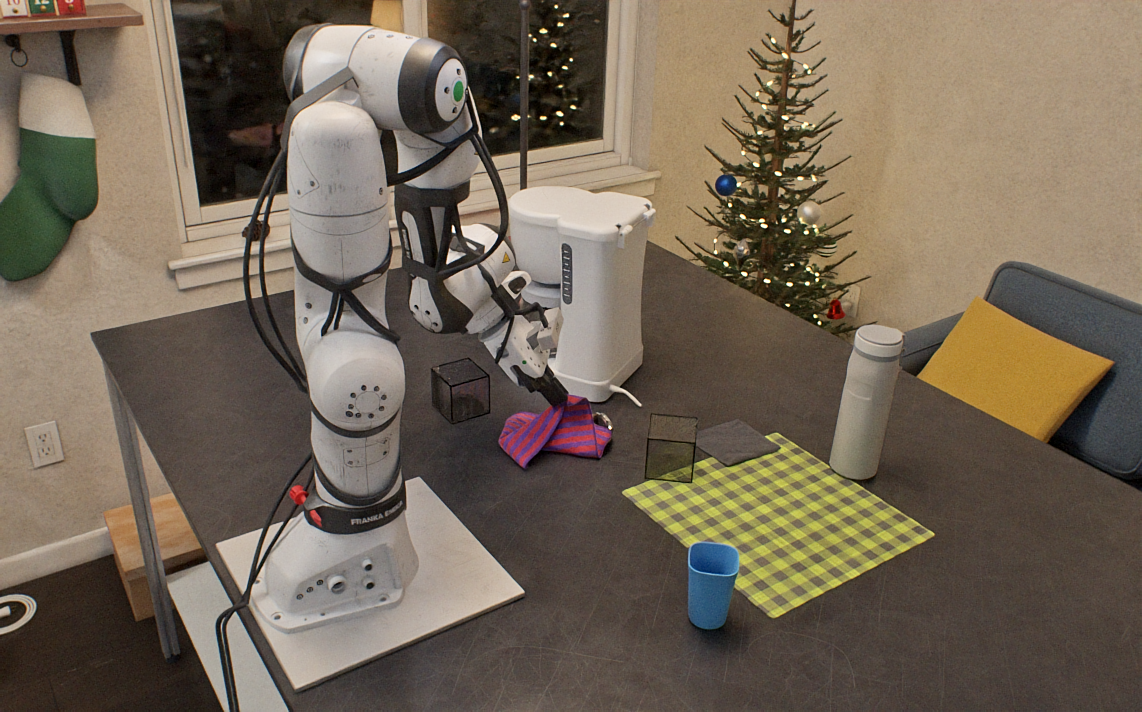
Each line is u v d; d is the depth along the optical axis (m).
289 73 1.126
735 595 1.352
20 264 2.259
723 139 3.428
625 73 3.207
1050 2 2.631
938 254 3.107
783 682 1.214
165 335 1.992
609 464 1.626
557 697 1.182
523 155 2.357
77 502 2.611
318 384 1.120
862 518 1.513
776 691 1.200
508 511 1.505
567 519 1.492
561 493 1.550
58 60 2.189
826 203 3.438
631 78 3.227
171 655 2.359
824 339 2.062
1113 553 1.457
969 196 2.968
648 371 1.916
